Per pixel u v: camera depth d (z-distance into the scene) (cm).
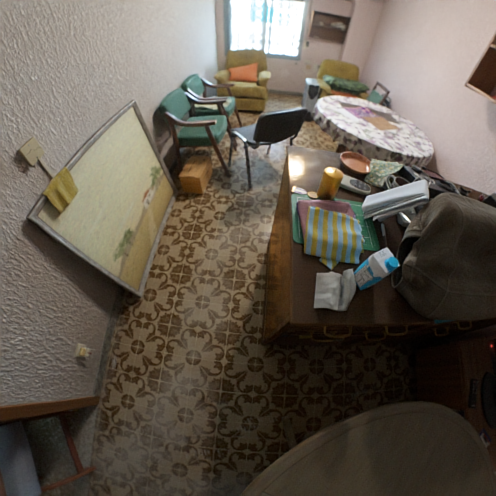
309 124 283.7
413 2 113.6
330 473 41.4
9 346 52.9
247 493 38.7
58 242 78.4
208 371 123.0
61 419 85.9
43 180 68.3
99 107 90.5
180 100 167.1
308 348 131.7
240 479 86.7
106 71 84.3
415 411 49.3
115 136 108.7
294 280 58.2
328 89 236.7
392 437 45.7
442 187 69.7
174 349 129.1
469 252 45.9
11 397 48.2
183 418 106.4
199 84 202.6
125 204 128.2
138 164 137.0
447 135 130.0
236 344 132.7
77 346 94.7
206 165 191.3
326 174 65.7
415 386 113.4
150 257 160.1
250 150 238.8
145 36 102.9
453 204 41.6
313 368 124.8
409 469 38.7
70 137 77.5
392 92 201.2
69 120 73.4
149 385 115.6
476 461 35.1
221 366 125.0
